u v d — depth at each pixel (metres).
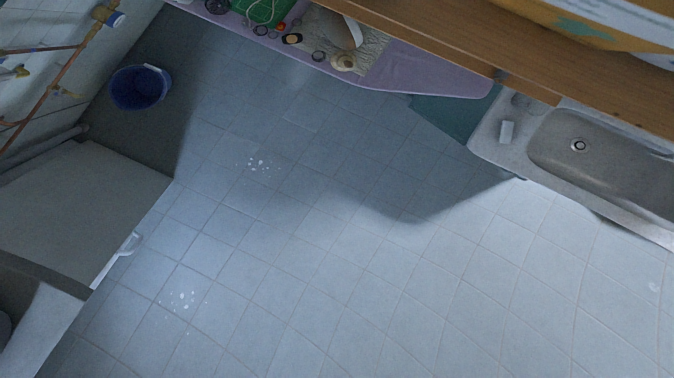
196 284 2.160
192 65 2.263
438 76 1.392
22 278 1.316
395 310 2.153
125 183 1.950
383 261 2.171
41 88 1.603
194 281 2.161
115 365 2.140
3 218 1.456
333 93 2.250
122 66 2.262
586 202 1.375
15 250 1.368
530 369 2.146
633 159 1.518
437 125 1.705
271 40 1.402
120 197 1.820
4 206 1.502
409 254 2.174
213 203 2.196
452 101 1.721
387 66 1.395
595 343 2.157
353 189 2.204
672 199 1.459
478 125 1.411
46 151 1.987
